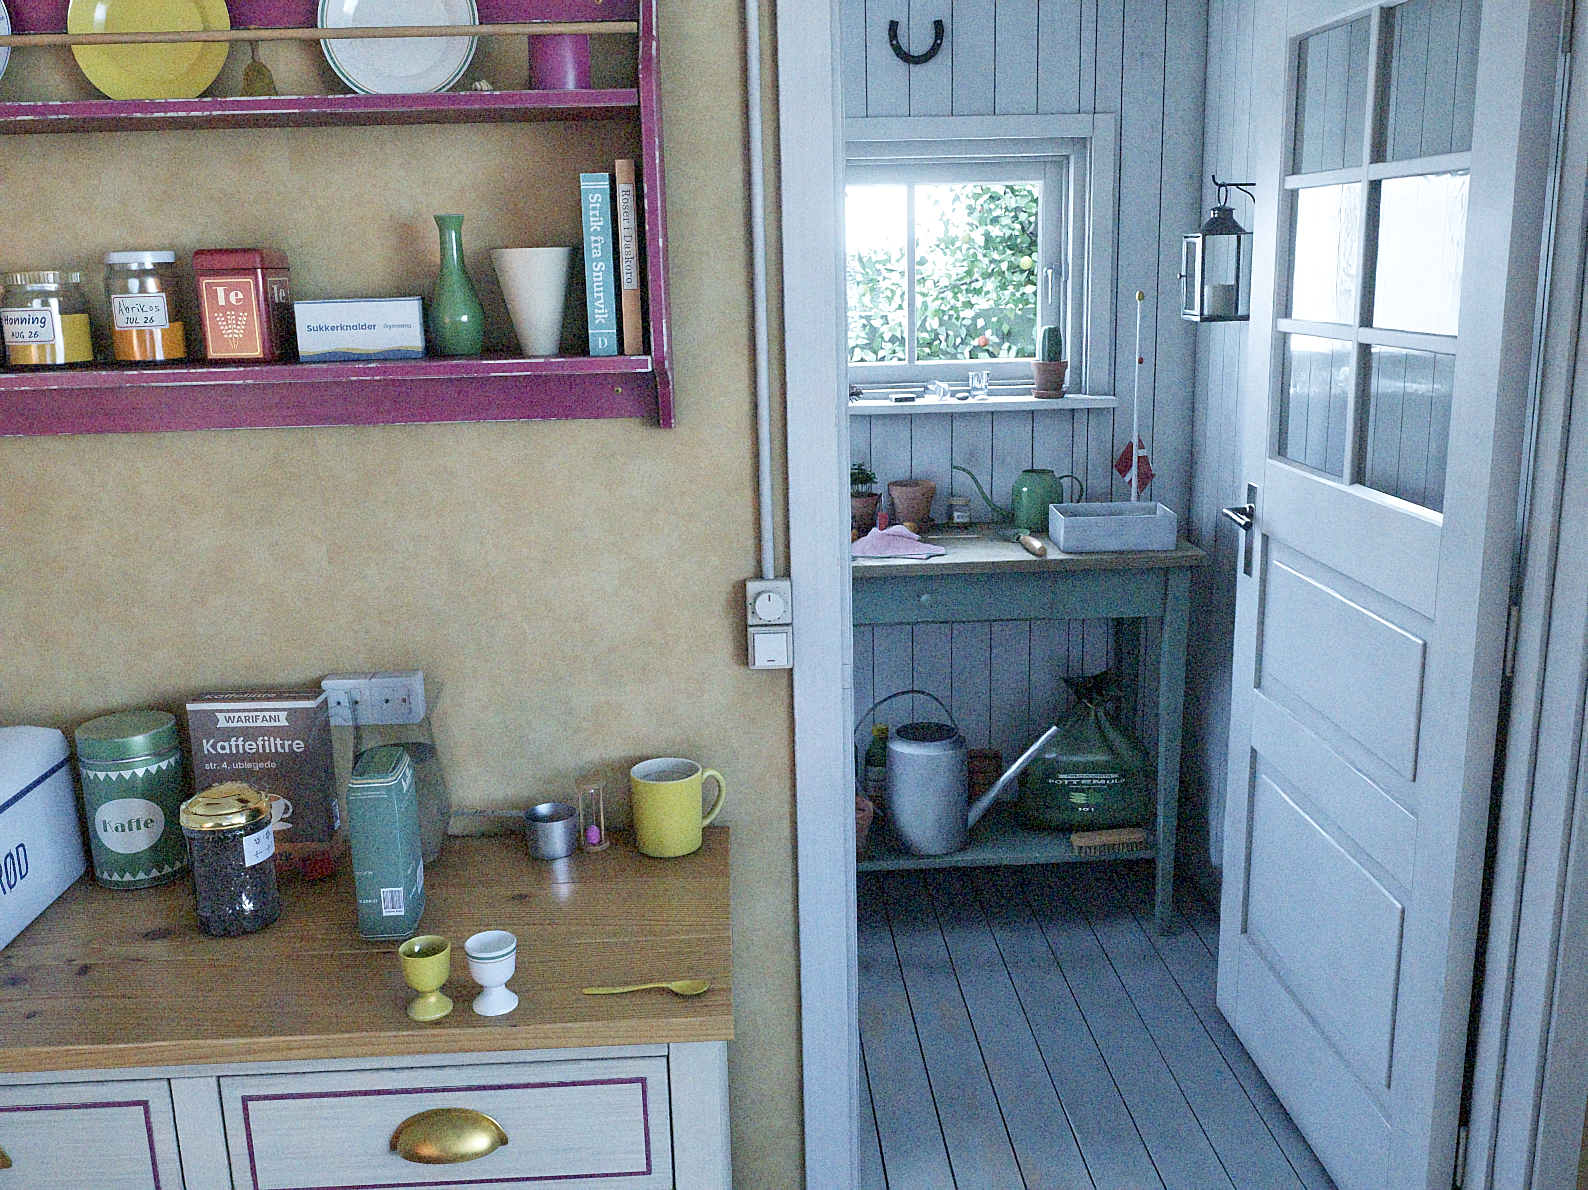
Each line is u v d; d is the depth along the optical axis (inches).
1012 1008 114.96
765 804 66.09
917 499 127.67
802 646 63.98
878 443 131.47
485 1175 50.43
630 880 60.15
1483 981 76.24
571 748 65.01
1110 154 126.19
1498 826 81.37
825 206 59.69
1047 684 137.61
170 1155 49.73
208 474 61.39
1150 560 117.03
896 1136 98.66
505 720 64.55
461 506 62.25
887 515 128.45
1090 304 129.12
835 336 60.97
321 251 59.52
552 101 53.22
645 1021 48.97
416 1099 49.62
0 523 61.42
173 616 62.72
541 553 62.89
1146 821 141.38
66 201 58.56
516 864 61.91
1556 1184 72.47
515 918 56.81
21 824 56.56
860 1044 110.29
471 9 56.46
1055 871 140.08
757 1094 69.50
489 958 48.90
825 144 59.12
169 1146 49.65
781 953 67.85
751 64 58.14
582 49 54.24
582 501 62.46
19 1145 49.28
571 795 65.52
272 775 61.39
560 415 61.00
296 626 63.09
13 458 60.82
